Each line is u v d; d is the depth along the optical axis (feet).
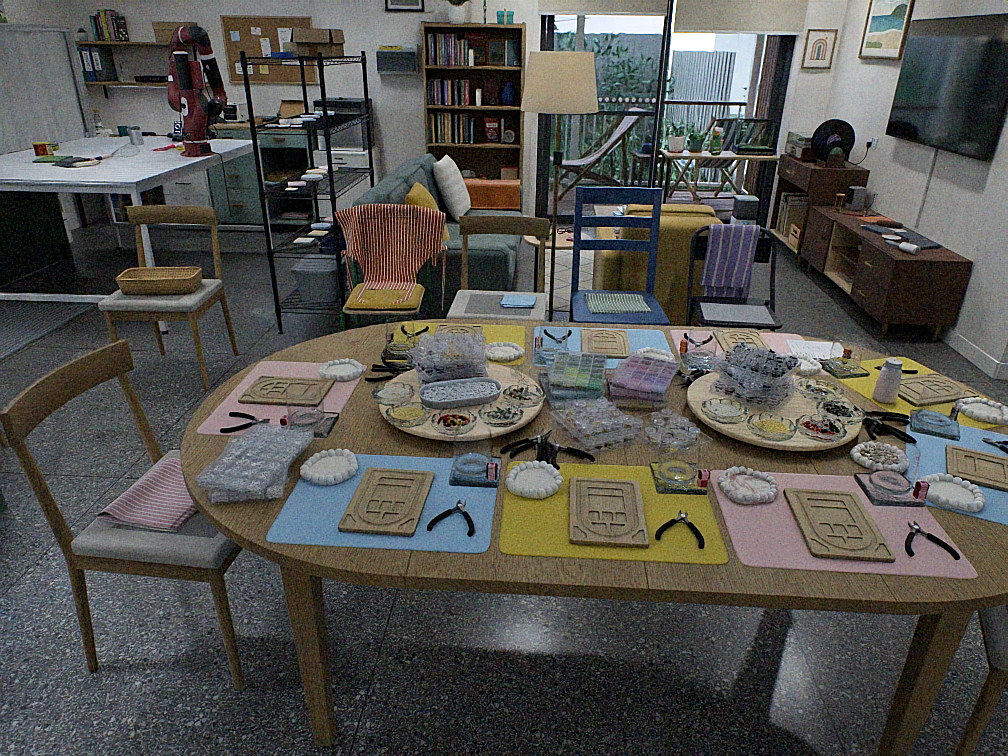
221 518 4.217
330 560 3.890
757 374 5.461
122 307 10.462
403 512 4.237
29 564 7.415
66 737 5.589
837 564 3.916
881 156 16.385
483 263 11.889
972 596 3.707
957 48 13.106
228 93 20.536
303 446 4.811
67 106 16.540
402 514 4.219
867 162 17.096
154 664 6.254
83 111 17.015
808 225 17.005
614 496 4.433
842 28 18.889
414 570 3.826
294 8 19.462
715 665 6.335
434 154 20.877
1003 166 11.963
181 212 11.389
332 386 5.843
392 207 10.944
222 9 19.580
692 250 10.816
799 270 17.660
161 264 17.330
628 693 6.047
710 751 5.560
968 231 12.887
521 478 4.605
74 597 5.783
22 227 15.843
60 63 16.245
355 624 6.718
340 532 4.108
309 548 3.980
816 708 5.937
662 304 12.009
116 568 5.583
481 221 11.032
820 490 4.512
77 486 8.714
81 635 5.979
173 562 5.414
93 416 10.330
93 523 5.690
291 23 19.595
